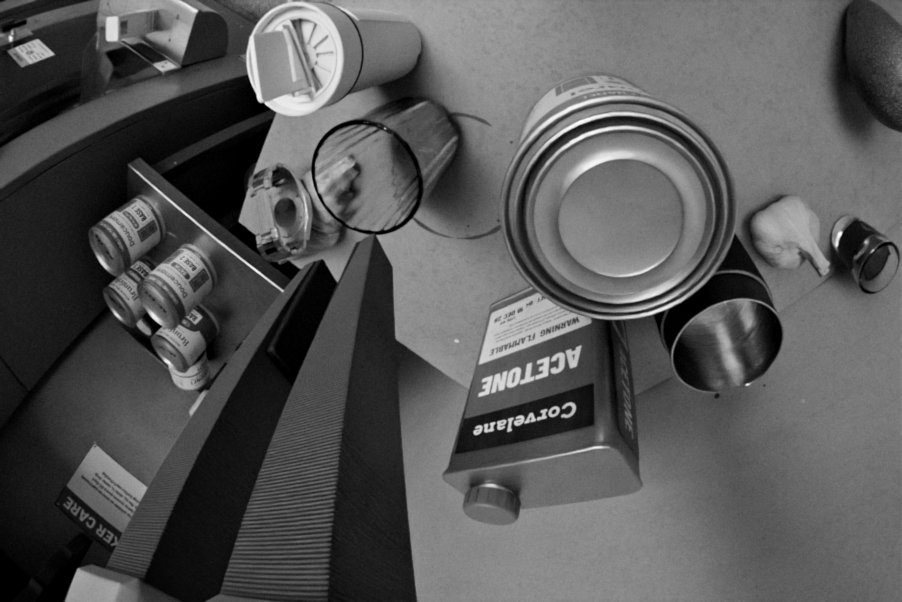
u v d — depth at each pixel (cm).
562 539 33.8
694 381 21.6
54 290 50.6
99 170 47.9
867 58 8.7
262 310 64.5
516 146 25.0
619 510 30.6
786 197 19.2
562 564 31.4
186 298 54.9
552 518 37.0
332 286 8.0
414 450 79.8
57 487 50.5
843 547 11.6
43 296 47.5
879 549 9.1
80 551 44.0
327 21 12.2
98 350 73.9
